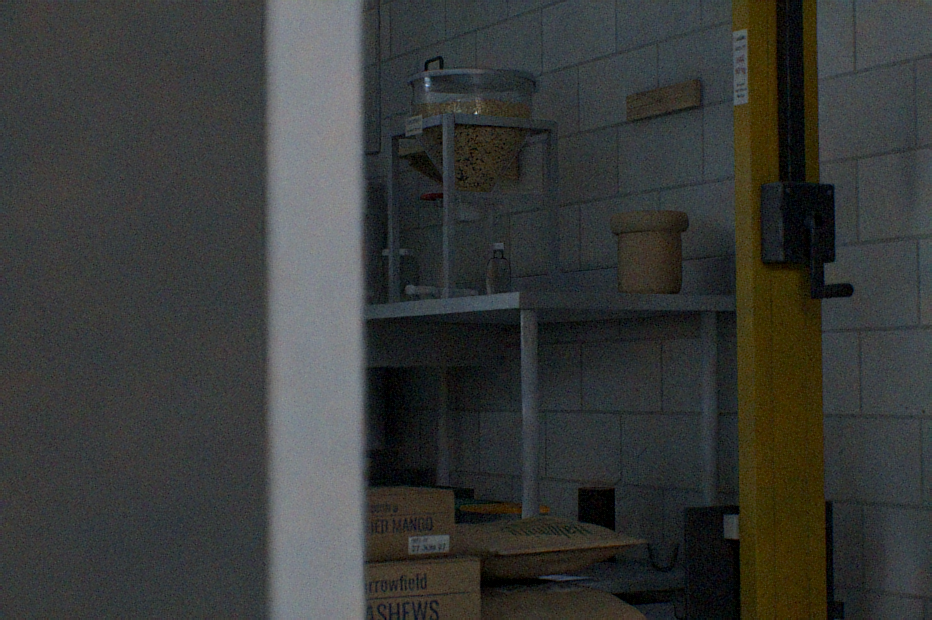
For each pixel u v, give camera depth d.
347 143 1.341
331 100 1.336
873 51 4.379
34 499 0.741
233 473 0.782
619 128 5.299
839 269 4.474
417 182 6.361
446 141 5.128
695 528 4.085
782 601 4.064
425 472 6.208
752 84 4.080
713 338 4.804
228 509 0.780
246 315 0.787
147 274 0.767
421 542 3.699
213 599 0.776
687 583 4.072
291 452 1.311
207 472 0.776
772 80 4.106
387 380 6.537
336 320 1.331
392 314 5.082
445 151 5.132
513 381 5.791
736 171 4.112
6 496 0.736
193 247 0.777
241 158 0.789
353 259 1.339
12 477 0.738
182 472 0.771
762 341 4.065
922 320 4.225
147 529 0.763
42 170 0.748
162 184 0.772
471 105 5.203
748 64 4.080
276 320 1.309
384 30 6.592
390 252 5.413
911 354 4.255
